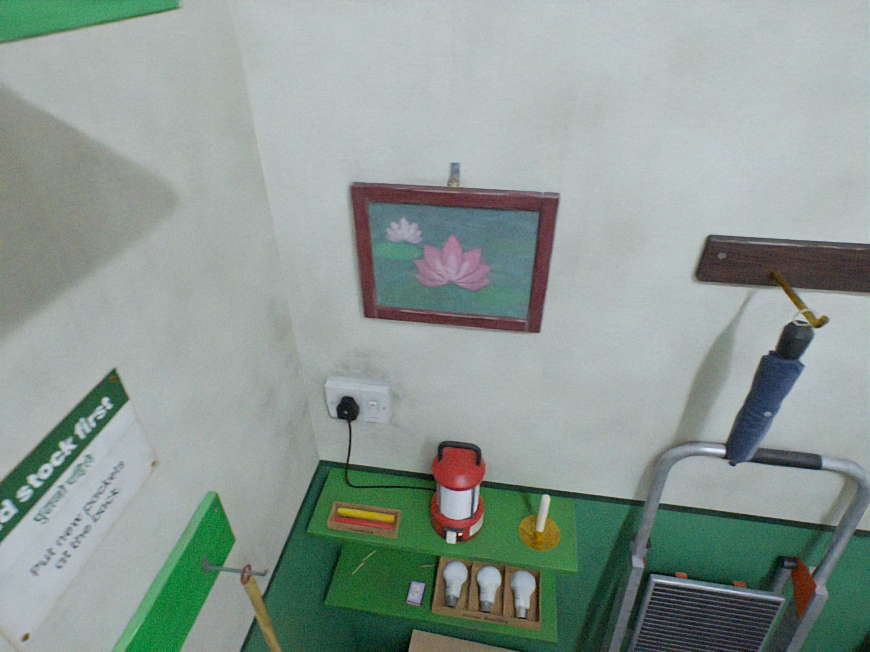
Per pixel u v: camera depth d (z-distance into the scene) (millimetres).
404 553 1392
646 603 1194
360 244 850
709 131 696
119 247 543
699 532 1166
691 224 772
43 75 442
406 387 1057
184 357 672
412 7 670
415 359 1010
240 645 908
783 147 693
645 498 1131
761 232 761
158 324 615
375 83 731
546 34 663
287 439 1033
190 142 644
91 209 503
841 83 642
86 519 529
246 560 900
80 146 484
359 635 1752
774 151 697
